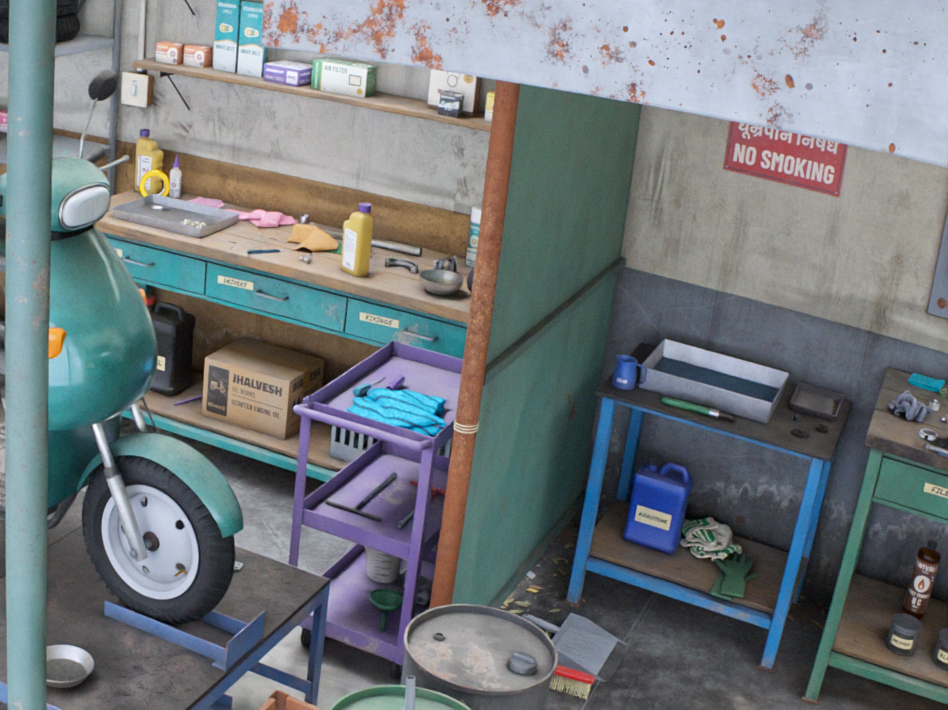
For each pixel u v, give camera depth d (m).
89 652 3.319
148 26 5.328
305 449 3.883
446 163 4.845
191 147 5.399
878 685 4.104
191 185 5.455
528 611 4.439
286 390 5.005
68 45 5.185
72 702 3.131
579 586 4.456
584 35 0.577
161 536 3.347
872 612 4.153
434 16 0.612
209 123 5.320
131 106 5.489
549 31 0.585
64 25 5.208
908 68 0.505
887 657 3.911
